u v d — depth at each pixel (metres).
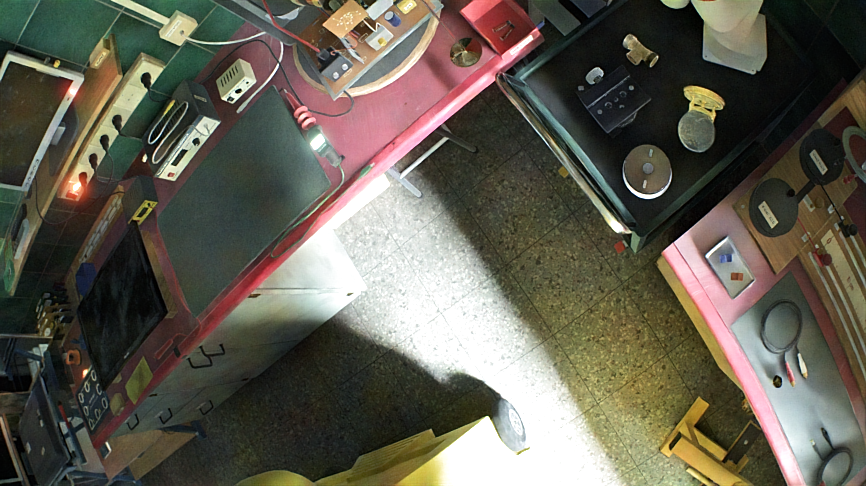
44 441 1.649
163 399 1.663
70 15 0.886
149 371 1.390
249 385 2.216
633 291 1.611
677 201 0.860
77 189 1.364
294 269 1.633
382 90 1.121
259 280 1.235
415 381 1.894
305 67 1.173
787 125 1.072
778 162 0.719
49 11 0.822
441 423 1.840
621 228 0.796
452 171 1.901
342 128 1.154
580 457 1.624
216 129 1.330
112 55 1.006
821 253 0.648
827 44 0.650
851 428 0.604
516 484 1.455
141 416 1.678
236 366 1.826
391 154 1.100
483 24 1.034
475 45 1.036
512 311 1.773
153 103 1.366
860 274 0.623
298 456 2.084
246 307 1.411
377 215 2.010
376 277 1.991
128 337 1.337
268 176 1.220
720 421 1.430
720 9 0.592
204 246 1.294
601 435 1.604
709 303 0.776
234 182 1.267
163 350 1.344
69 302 1.637
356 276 1.986
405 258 1.949
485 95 1.872
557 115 0.979
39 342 1.875
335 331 2.047
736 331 0.747
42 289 1.640
